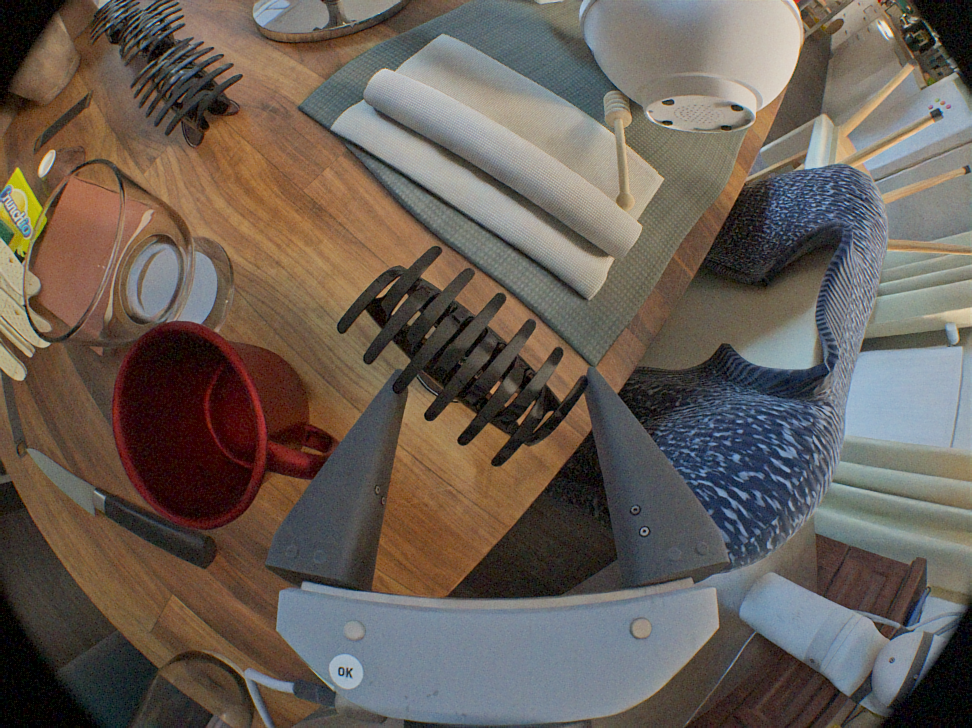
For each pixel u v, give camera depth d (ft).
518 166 0.644
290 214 0.656
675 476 0.372
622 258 0.764
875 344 3.243
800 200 0.919
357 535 0.332
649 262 0.770
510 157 0.639
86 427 0.522
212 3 0.622
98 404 0.537
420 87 0.617
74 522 0.479
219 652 0.539
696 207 0.814
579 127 0.754
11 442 0.429
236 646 0.553
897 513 1.552
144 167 0.586
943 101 1.254
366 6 0.663
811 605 0.891
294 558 0.297
